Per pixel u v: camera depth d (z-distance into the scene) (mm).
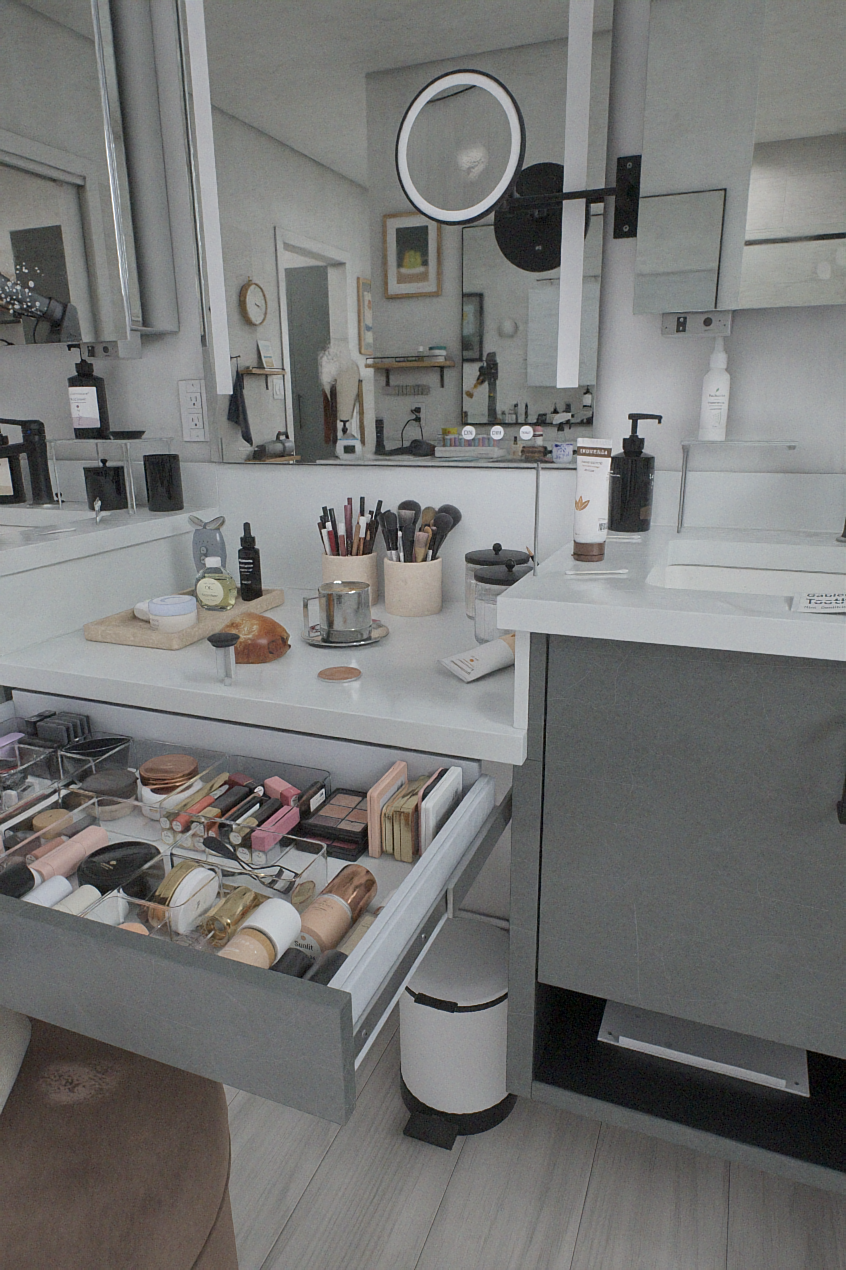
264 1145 1253
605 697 846
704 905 868
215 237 1435
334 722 960
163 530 1462
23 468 1774
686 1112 973
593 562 1011
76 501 1737
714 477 1251
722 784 824
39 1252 656
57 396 1700
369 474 1468
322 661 1137
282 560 1587
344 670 1088
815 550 1105
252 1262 1083
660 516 1297
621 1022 1110
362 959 620
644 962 914
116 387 1638
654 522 1303
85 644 1233
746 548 1137
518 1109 1311
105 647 1216
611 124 1184
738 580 1154
